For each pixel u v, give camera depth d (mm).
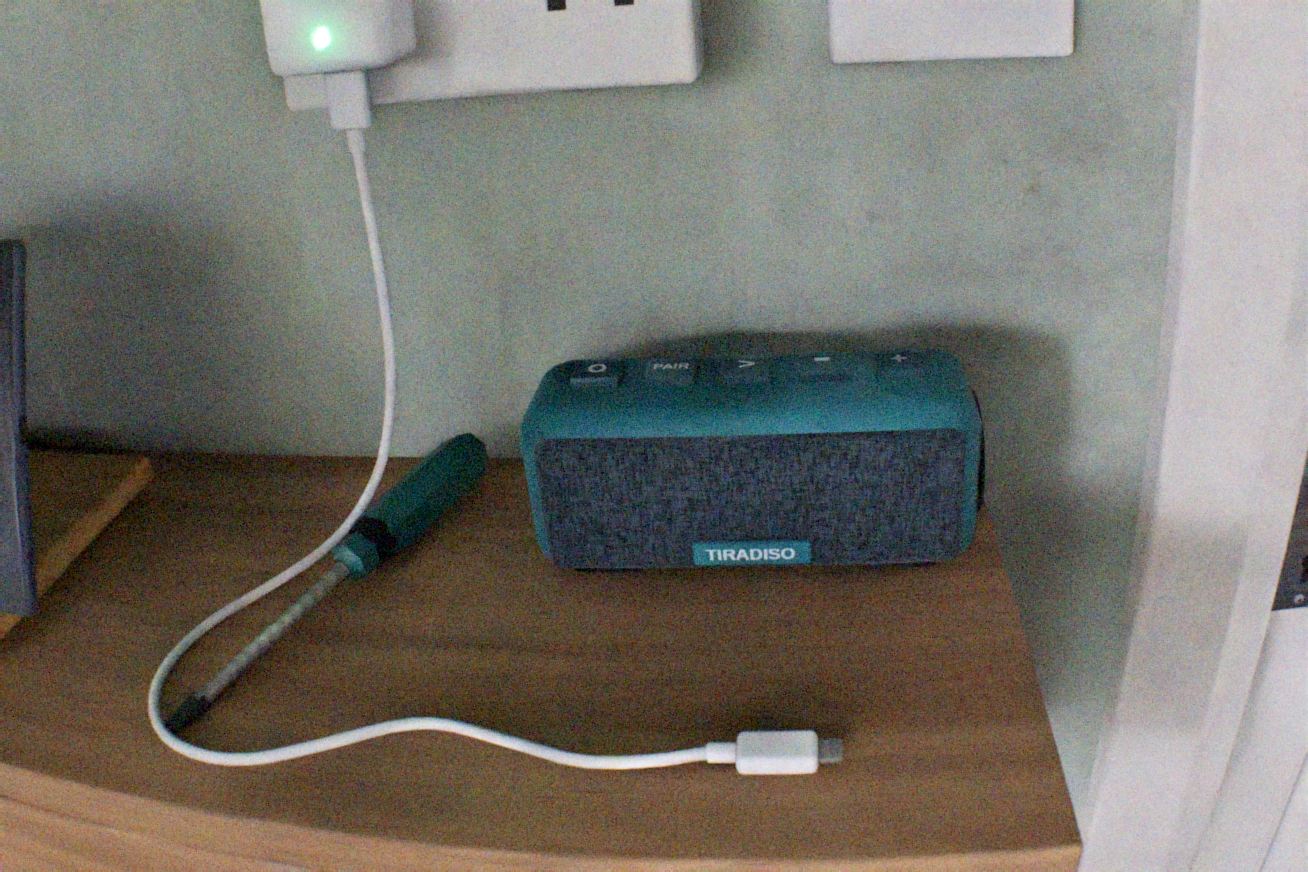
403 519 347
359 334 405
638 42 325
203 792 242
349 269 396
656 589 329
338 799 243
